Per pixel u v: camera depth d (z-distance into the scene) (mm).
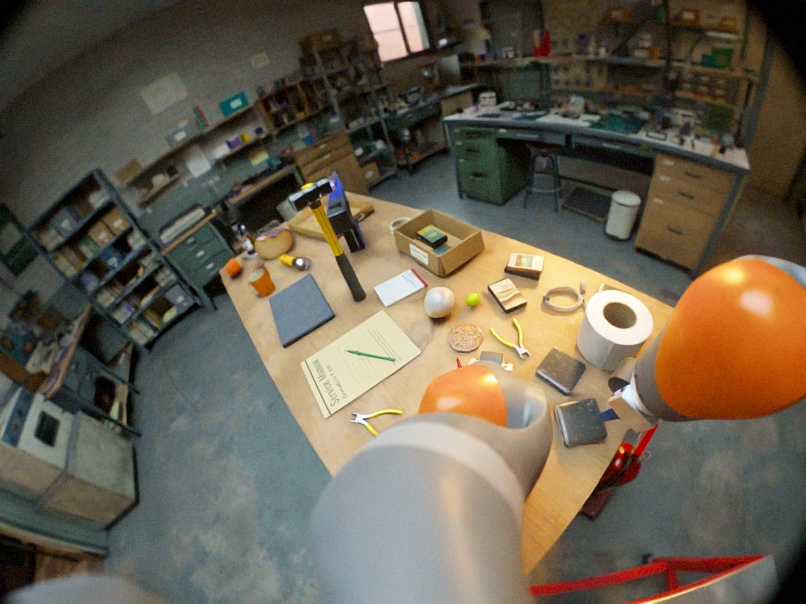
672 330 182
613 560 720
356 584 85
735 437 759
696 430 877
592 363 556
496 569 84
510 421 282
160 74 1778
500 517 118
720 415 139
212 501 1361
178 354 2463
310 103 2859
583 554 783
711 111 925
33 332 1579
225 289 3013
